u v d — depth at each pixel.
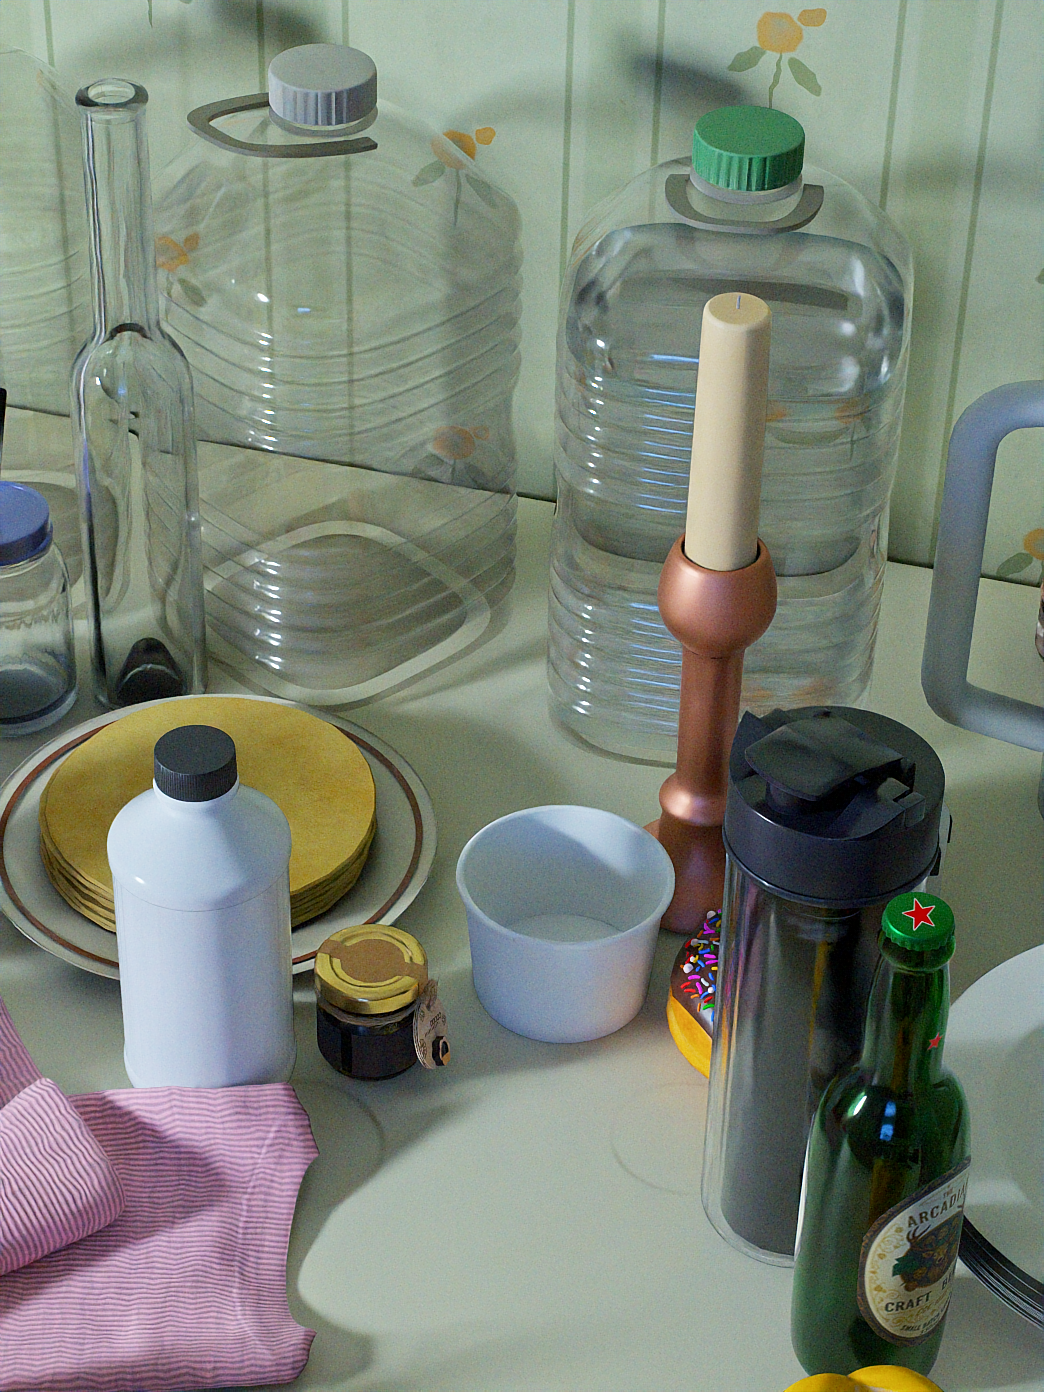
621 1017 1.286
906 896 1.021
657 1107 1.255
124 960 1.195
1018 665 1.498
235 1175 1.204
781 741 1.063
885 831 1.047
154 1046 1.207
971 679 1.488
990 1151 1.191
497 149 1.504
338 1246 1.192
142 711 1.392
